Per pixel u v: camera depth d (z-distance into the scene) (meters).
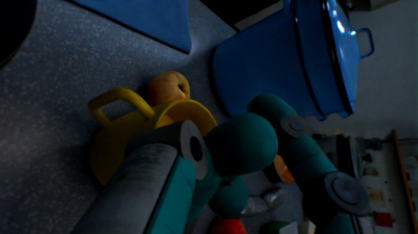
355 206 0.089
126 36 0.374
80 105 0.296
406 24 2.561
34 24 0.269
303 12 0.406
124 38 0.370
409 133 2.411
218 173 0.092
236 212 0.115
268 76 0.451
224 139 0.083
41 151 0.254
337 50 0.379
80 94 0.298
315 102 0.426
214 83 0.547
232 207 0.112
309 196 0.105
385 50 2.656
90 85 0.311
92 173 0.294
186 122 0.070
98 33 0.334
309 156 0.108
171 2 0.469
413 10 2.538
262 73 0.457
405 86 2.489
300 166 0.108
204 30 0.570
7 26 0.168
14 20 0.173
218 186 0.103
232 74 0.505
